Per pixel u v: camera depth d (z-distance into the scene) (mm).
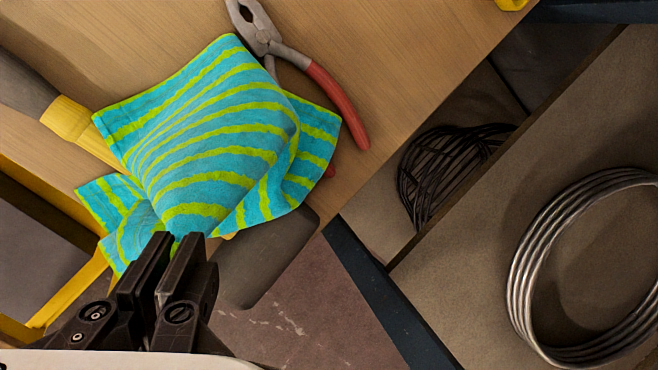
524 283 681
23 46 312
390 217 1215
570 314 788
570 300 777
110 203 361
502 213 671
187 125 281
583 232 734
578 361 778
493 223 672
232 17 336
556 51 909
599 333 828
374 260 653
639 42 645
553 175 677
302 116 368
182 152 249
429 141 1108
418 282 666
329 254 1455
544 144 653
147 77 342
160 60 341
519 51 1018
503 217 674
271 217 344
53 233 943
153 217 221
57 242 951
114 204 362
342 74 386
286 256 363
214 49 336
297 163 366
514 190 664
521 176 659
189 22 338
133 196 359
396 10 382
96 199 356
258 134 268
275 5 352
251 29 343
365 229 1204
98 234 1071
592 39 797
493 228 675
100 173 354
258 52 349
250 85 303
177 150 254
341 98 380
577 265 754
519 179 660
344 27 374
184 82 336
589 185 675
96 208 359
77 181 350
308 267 1447
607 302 807
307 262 1440
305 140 370
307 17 362
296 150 343
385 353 1662
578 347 809
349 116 387
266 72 323
